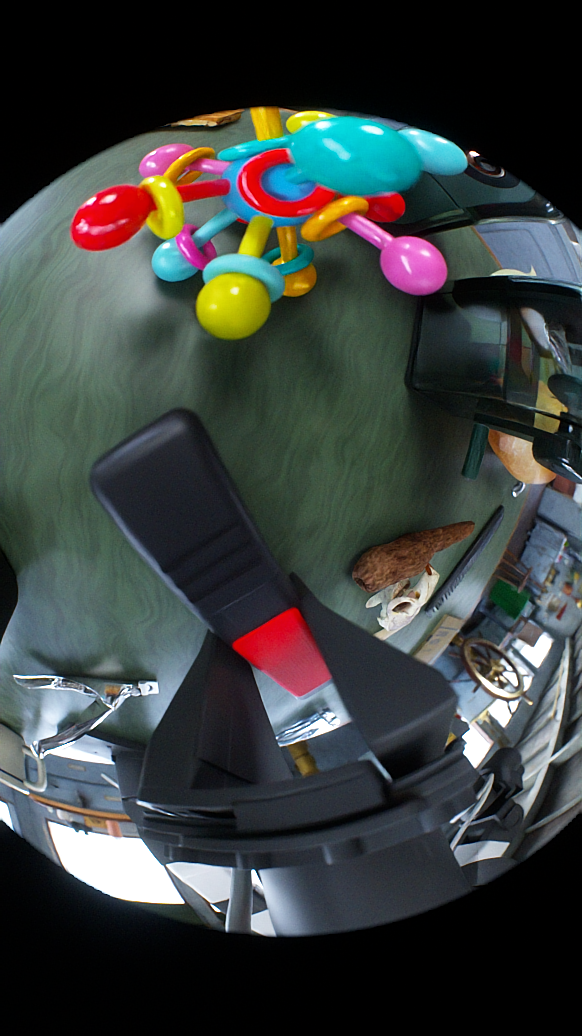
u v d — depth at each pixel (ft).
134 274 0.181
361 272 0.287
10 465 0.206
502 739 5.667
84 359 0.210
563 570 10.585
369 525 0.530
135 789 0.408
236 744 0.192
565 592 9.987
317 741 6.223
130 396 0.262
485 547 0.914
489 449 0.647
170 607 0.415
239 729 0.213
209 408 0.313
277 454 0.382
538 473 0.481
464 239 0.277
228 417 0.329
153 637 0.426
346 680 0.169
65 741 0.231
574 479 0.216
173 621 0.430
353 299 0.309
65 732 0.243
